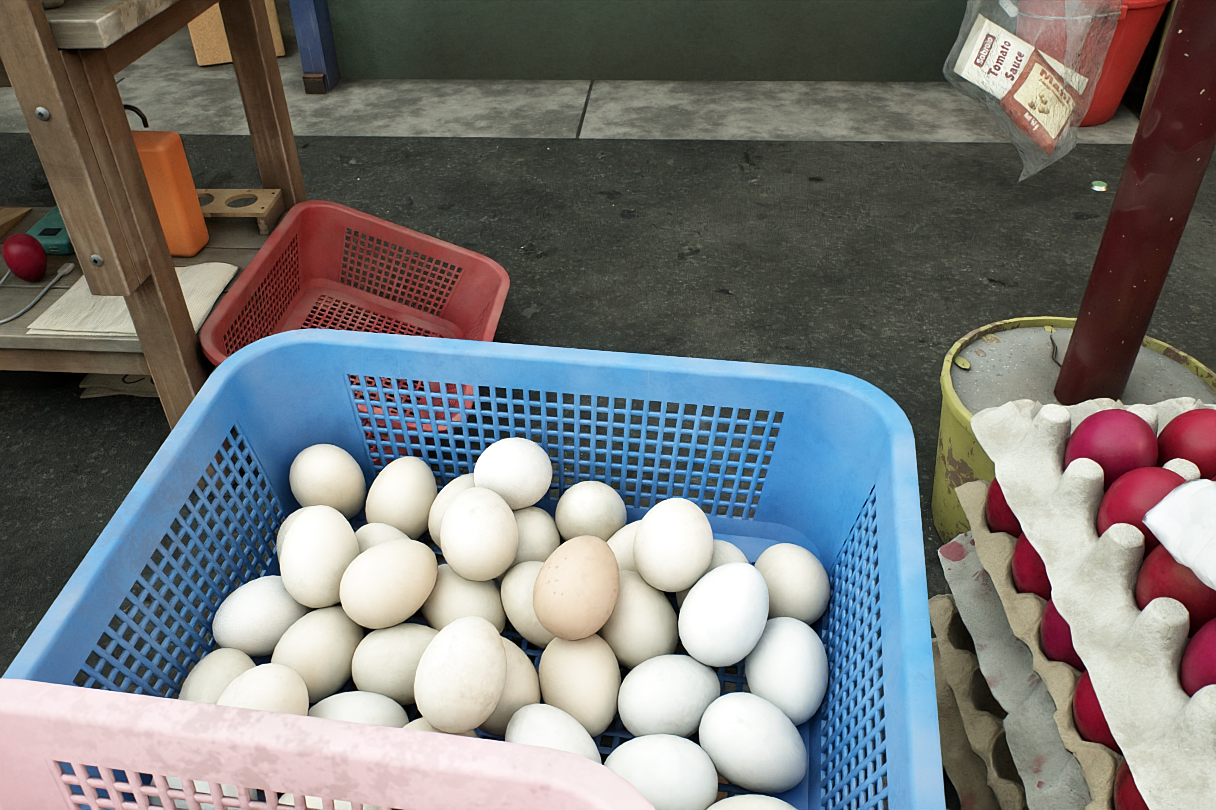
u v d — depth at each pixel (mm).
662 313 1466
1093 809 458
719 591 520
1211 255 1560
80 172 870
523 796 332
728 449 610
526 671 528
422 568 548
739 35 2199
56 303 1149
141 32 967
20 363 1140
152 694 523
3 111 2228
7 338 1107
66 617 478
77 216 897
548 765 332
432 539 624
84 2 855
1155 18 1856
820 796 499
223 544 586
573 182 1844
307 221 1345
